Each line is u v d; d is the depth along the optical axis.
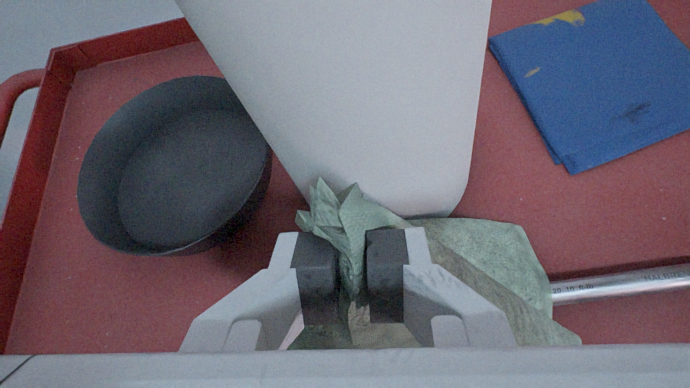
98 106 0.557
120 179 0.494
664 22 0.450
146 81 0.560
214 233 0.396
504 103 0.445
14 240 0.462
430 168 0.296
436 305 0.087
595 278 0.336
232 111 0.505
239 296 0.089
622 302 0.346
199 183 0.471
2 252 0.446
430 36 0.191
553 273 0.365
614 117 0.407
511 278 0.341
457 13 0.191
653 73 0.420
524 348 0.064
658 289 0.327
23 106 0.800
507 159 0.418
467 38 0.215
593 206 0.383
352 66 0.190
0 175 0.995
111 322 0.423
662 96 0.406
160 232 0.453
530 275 0.341
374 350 0.065
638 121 0.400
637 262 0.356
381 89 0.207
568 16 0.467
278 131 0.257
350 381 0.059
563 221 0.382
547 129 0.415
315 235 0.109
